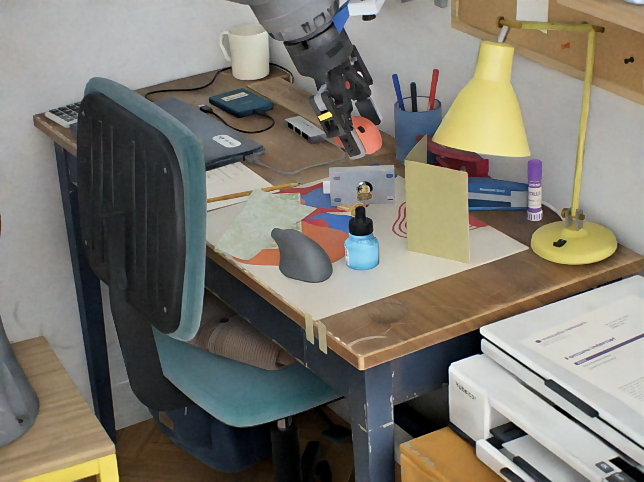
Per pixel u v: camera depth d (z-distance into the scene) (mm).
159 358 2677
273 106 3001
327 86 1948
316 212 2551
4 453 2248
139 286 2500
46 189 3124
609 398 1991
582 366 2061
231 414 2514
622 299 2220
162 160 2347
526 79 2525
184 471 3237
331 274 2341
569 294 2298
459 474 2116
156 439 3352
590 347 2105
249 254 2422
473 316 2216
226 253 2433
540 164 2448
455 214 2331
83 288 3137
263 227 2503
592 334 2136
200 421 3132
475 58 2631
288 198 2603
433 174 2325
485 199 2526
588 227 2398
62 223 3168
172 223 2354
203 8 3168
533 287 2284
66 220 3101
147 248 2448
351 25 2947
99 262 2626
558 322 2175
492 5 2528
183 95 3081
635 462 2028
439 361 2258
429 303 2257
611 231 2396
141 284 2492
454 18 2620
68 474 2242
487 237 2434
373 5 1896
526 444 2079
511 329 2164
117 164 2493
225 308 2680
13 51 2987
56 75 3050
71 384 2411
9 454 2245
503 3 2501
